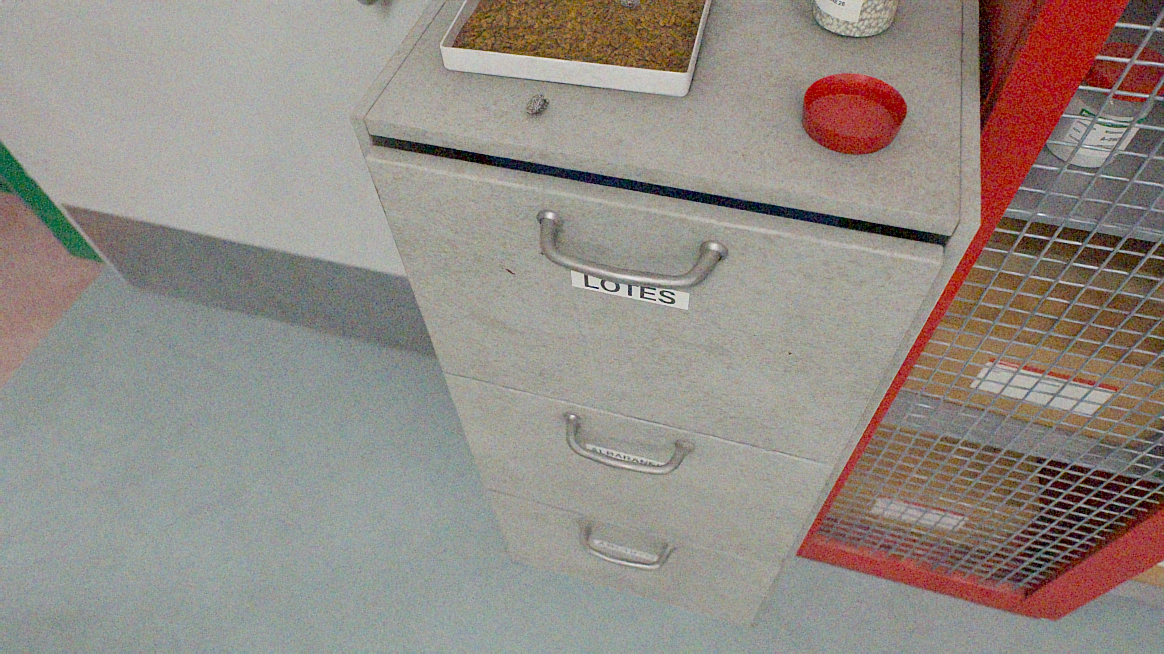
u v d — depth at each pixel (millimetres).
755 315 600
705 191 537
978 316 895
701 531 994
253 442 1593
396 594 1395
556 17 625
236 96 1174
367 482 1529
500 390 835
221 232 1516
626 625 1346
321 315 1676
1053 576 1145
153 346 1752
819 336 598
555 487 1019
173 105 1237
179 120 1264
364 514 1489
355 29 999
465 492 1508
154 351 1743
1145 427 813
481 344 765
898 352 617
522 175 566
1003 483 1201
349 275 1504
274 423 1618
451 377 844
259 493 1525
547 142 553
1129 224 668
